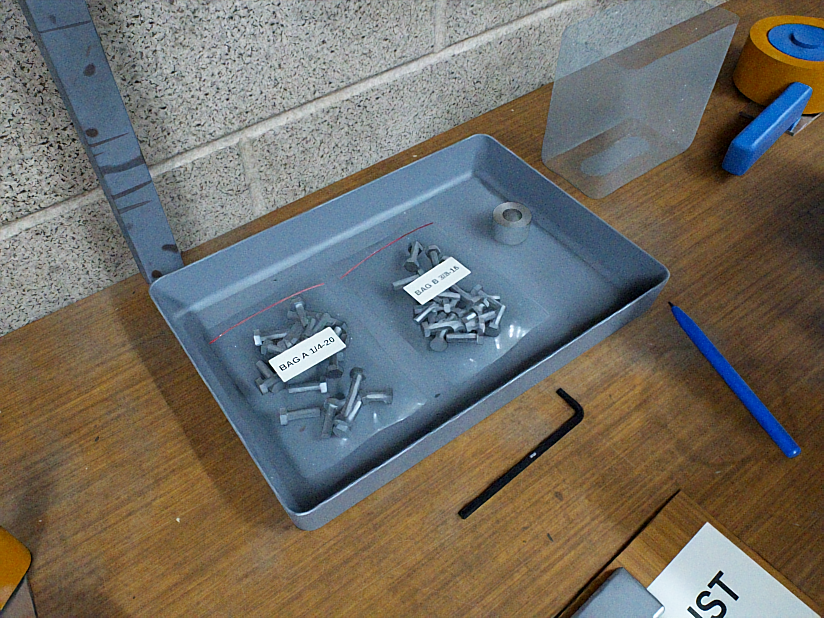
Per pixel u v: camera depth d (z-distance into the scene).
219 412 0.465
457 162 0.608
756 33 0.686
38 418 0.463
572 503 0.421
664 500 0.422
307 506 0.419
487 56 0.665
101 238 0.527
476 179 0.621
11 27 0.399
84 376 0.485
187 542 0.407
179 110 0.499
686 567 0.392
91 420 0.461
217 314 0.519
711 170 0.631
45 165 0.464
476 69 0.667
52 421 0.461
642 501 0.422
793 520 0.413
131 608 0.382
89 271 0.539
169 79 0.479
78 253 0.522
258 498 0.424
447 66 0.640
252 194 0.595
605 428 0.455
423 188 0.601
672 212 0.594
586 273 0.544
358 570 0.395
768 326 0.511
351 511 0.419
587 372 0.485
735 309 0.522
